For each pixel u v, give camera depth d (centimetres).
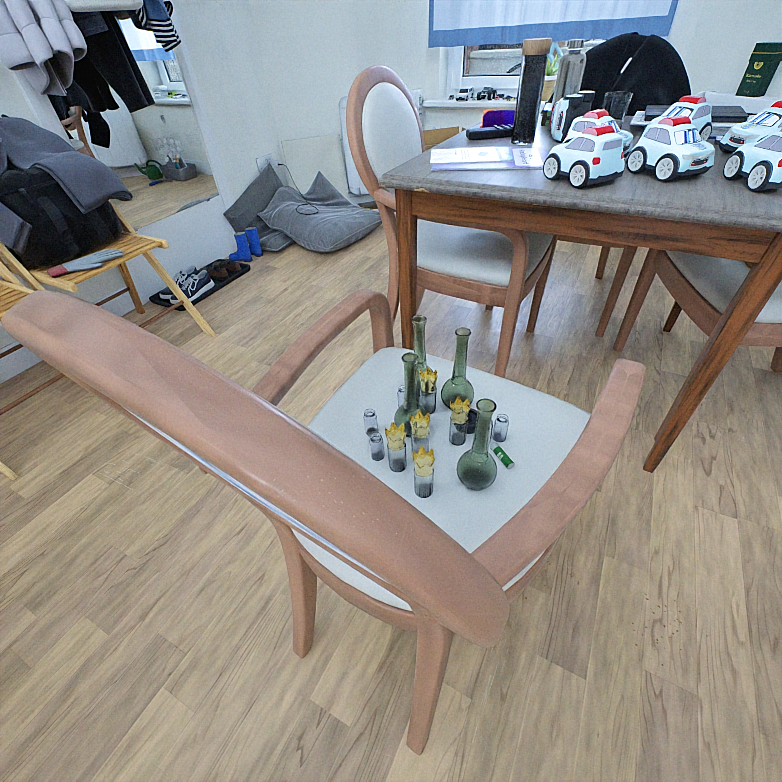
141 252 151.2
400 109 128.2
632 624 90.7
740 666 83.9
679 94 152.0
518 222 95.4
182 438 15.8
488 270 117.8
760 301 80.5
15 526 118.3
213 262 242.6
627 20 203.3
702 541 103.7
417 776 74.4
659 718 78.5
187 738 80.3
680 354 159.1
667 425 107.6
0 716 84.7
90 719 83.4
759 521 106.8
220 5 207.4
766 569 97.8
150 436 142.2
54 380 142.5
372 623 93.8
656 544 103.8
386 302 86.0
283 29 232.0
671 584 96.5
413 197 104.7
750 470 118.4
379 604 55.1
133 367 16.4
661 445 112.1
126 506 121.3
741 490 113.8
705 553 101.4
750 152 78.6
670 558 101.0
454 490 62.4
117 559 109.0
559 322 180.1
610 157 81.3
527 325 174.2
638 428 132.5
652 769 73.4
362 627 93.3
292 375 63.9
